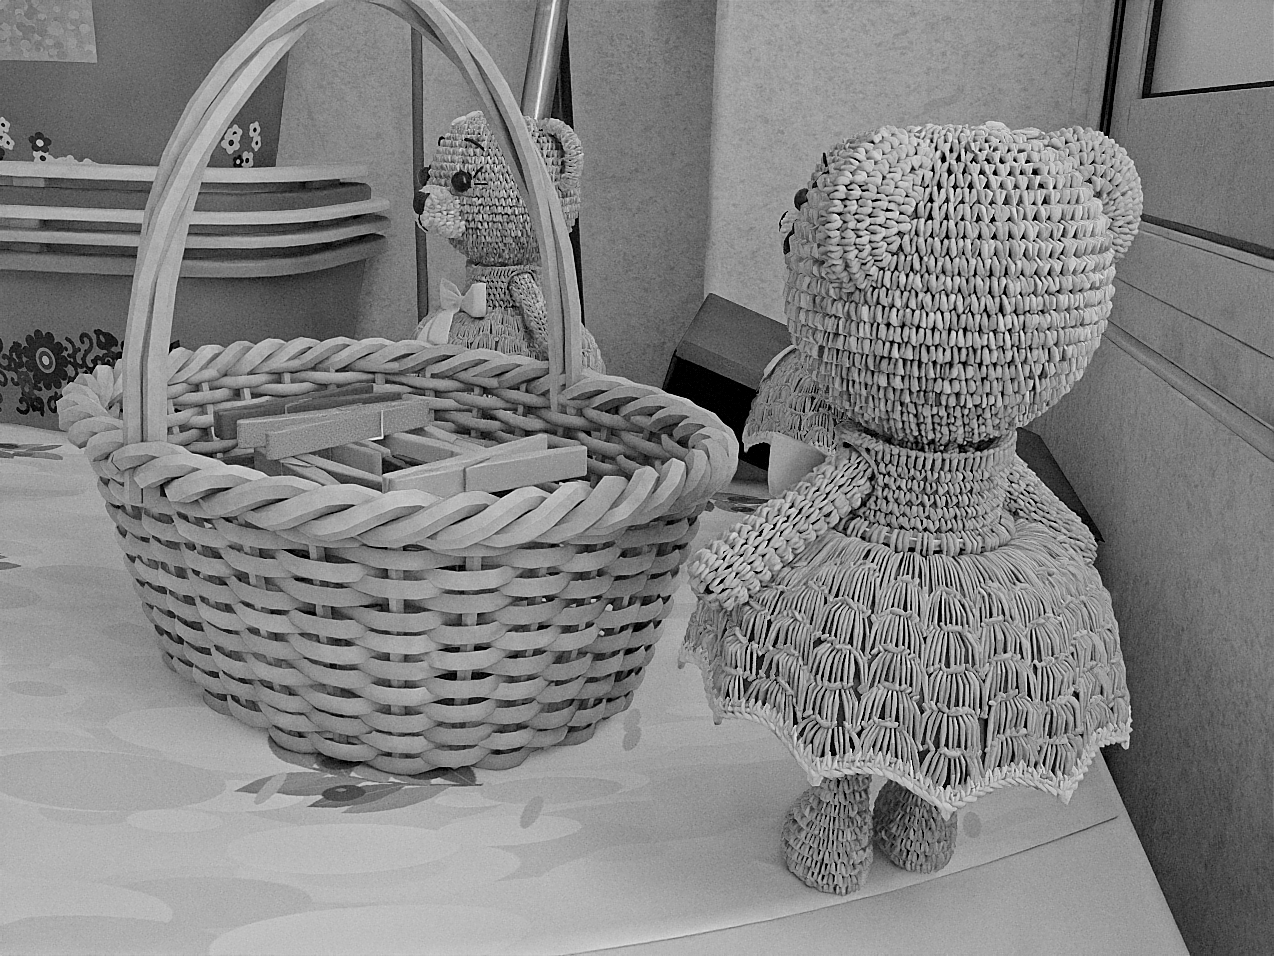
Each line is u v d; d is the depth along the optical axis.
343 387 0.494
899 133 0.257
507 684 0.360
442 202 0.568
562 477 0.412
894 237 0.251
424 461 0.429
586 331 0.620
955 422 0.270
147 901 0.310
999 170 0.255
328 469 0.417
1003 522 0.294
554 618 0.356
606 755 0.389
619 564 0.361
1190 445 0.511
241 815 0.349
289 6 0.360
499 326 0.579
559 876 0.326
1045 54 0.804
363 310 1.157
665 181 1.086
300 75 1.108
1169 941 0.308
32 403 0.918
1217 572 0.467
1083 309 0.260
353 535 0.323
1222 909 0.437
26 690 0.420
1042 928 0.312
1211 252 0.536
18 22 0.835
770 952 0.300
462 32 0.429
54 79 0.850
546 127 0.574
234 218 0.843
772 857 0.337
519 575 0.343
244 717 0.392
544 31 0.835
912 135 0.261
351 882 0.321
